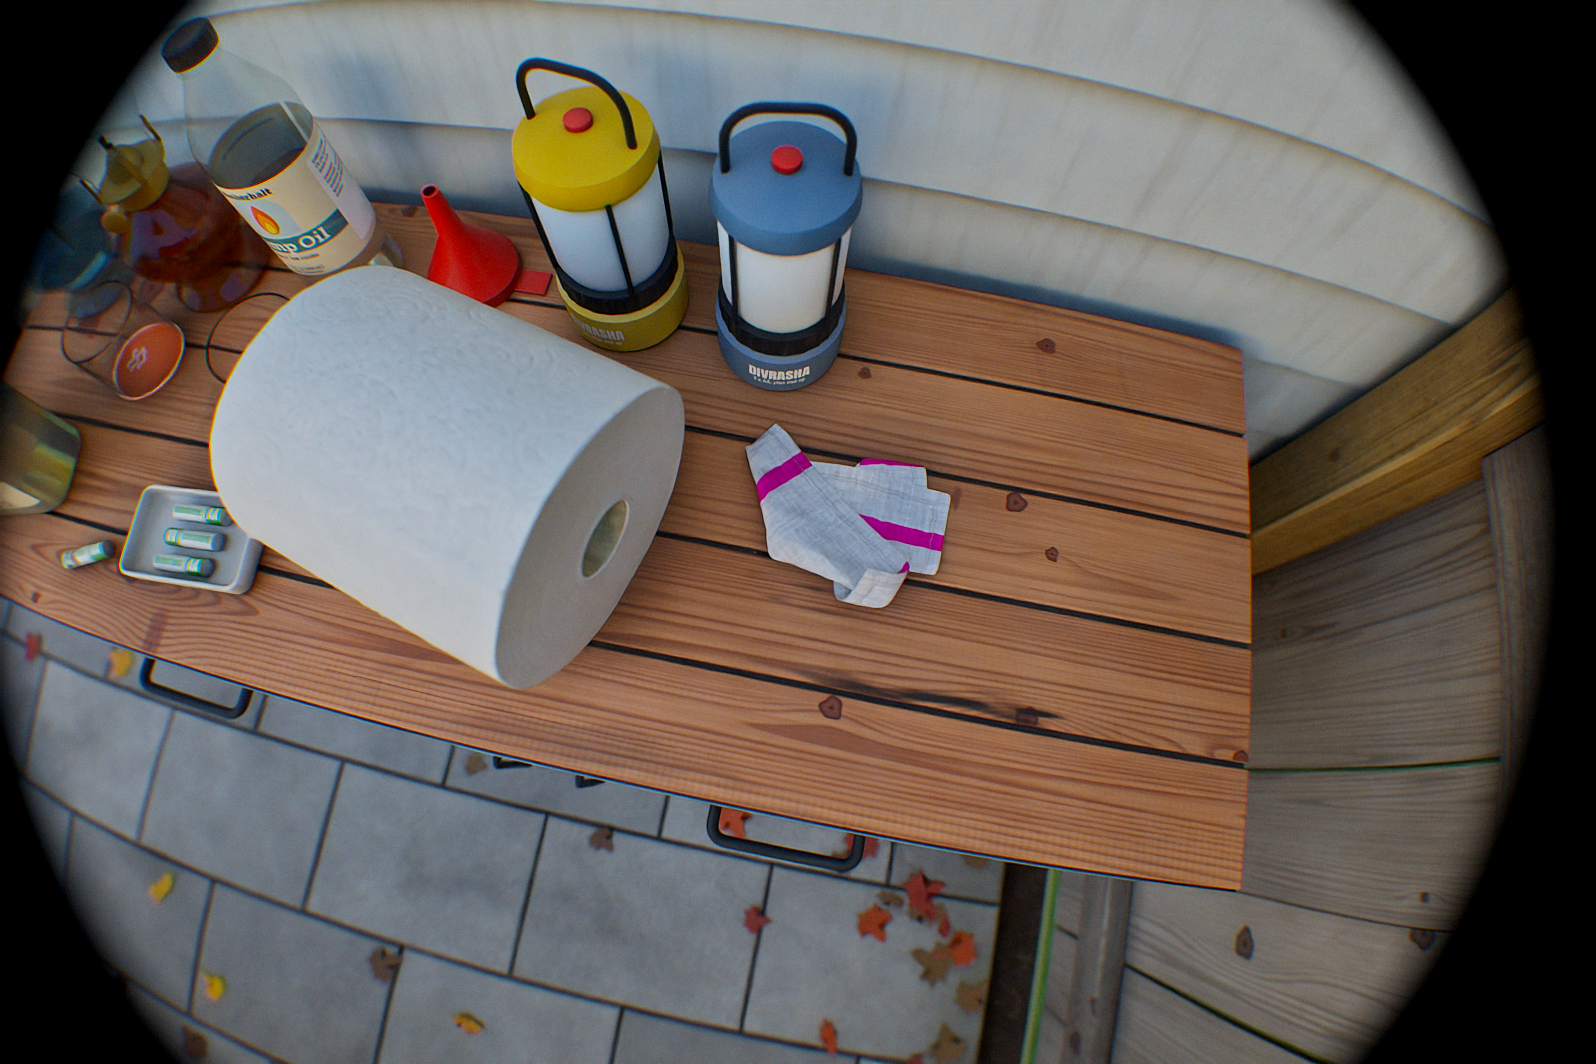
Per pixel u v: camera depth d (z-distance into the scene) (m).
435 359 0.344
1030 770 0.461
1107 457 0.531
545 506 0.318
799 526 0.496
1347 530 0.666
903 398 0.544
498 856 1.260
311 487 0.330
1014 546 0.509
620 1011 1.187
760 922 1.231
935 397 0.545
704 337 0.559
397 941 1.211
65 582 0.491
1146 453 0.532
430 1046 1.155
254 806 1.274
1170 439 0.536
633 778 0.458
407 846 1.262
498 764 0.772
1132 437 0.536
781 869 1.261
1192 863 0.442
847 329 0.562
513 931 1.221
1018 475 0.525
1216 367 0.557
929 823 0.451
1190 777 0.460
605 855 1.265
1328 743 0.657
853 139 0.365
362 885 1.238
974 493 0.521
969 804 0.455
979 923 1.234
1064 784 0.459
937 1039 1.173
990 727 0.470
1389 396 0.550
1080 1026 0.943
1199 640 0.489
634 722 0.469
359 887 1.236
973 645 0.487
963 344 0.559
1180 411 0.544
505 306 0.567
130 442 0.529
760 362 0.504
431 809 1.283
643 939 1.222
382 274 0.391
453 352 0.349
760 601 0.494
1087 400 0.548
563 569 0.370
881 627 0.490
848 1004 1.192
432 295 0.387
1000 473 0.526
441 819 1.278
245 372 0.337
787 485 0.509
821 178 0.384
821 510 0.505
